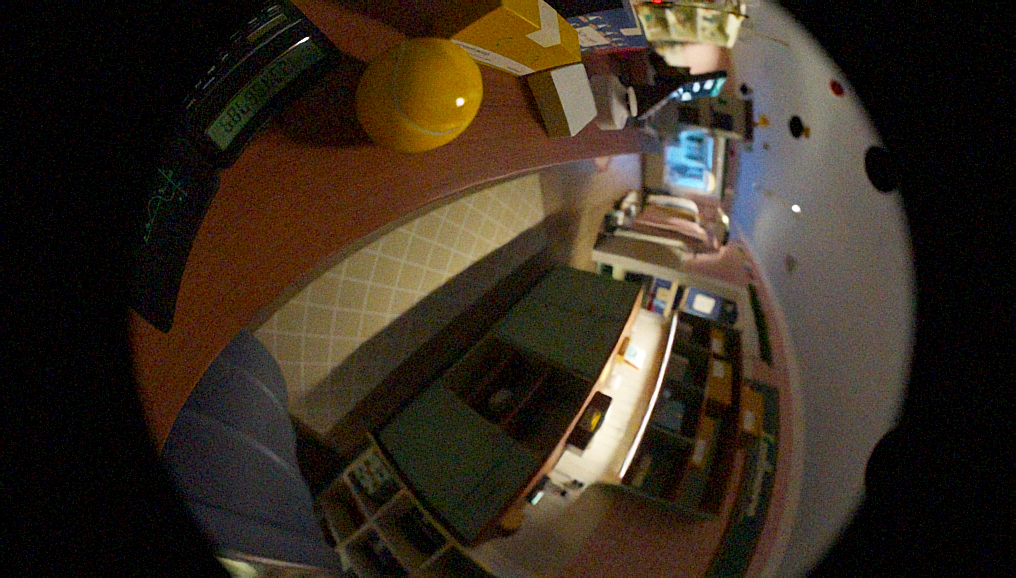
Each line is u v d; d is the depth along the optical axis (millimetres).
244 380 284
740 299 1824
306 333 667
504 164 170
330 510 597
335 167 76
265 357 470
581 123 194
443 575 503
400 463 847
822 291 698
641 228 2732
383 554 490
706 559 348
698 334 1509
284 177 55
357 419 943
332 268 716
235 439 138
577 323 1480
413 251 1022
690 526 567
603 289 1724
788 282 1323
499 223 1444
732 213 3932
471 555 510
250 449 165
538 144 194
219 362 213
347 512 711
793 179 1019
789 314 1232
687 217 2731
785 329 1244
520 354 1447
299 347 645
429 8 50
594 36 122
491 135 148
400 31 53
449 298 1301
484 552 598
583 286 1793
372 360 977
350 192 89
